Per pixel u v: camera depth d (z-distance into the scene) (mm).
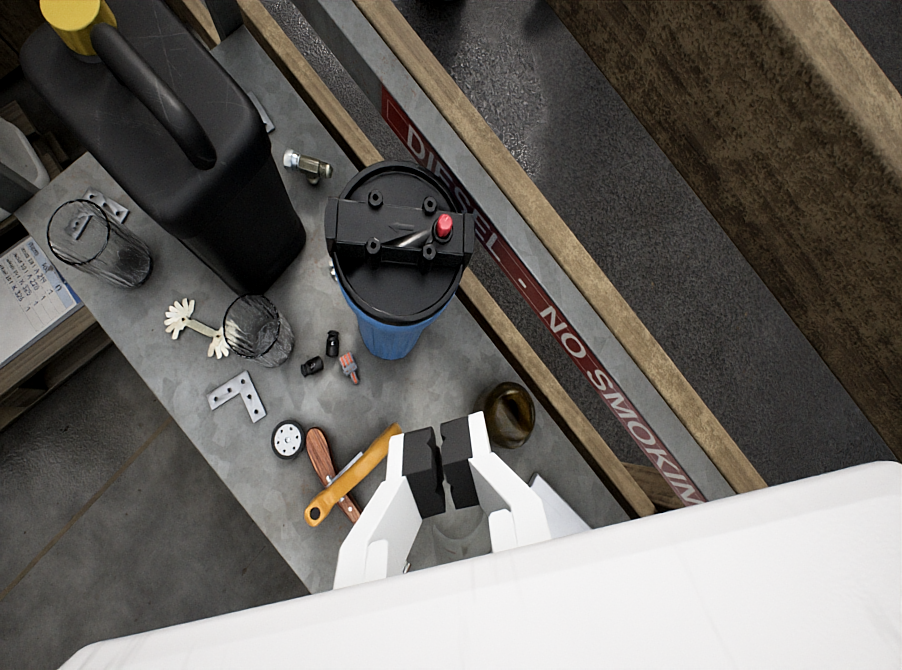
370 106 1426
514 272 354
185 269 537
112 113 321
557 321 347
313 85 734
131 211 535
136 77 285
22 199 510
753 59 205
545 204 453
